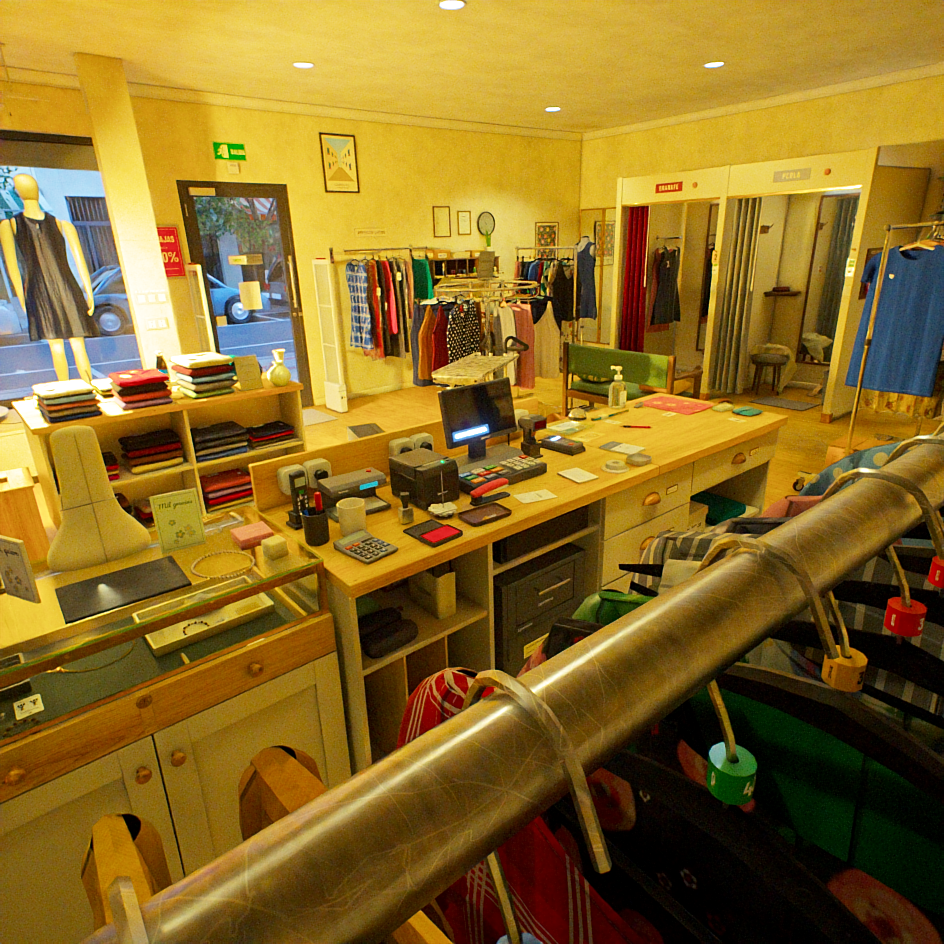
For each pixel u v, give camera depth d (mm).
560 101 6549
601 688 140
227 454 4100
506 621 2106
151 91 5509
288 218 6520
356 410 6945
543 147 8353
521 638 2182
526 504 2044
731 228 6389
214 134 5911
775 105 6798
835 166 5431
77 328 5279
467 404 2197
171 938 91
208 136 5885
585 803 122
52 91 5138
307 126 6411
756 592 177
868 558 219
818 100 6503
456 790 116
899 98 6012
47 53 4581
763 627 175
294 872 101
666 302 7669
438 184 7504
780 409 6468
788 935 312
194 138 5819
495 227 8180
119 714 1419
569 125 8017
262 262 6473
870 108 6194
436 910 261
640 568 497
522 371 5048
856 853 339
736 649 167
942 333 4028
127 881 98
